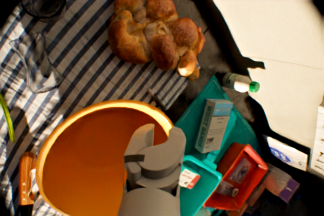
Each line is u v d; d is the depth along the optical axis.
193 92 0.462
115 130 0.374
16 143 0.277
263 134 0.754
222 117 0.497
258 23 0.317
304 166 0.703
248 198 0.909
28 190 0.300
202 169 0.610
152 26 0.281
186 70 0.350
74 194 0.306
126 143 0.403
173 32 0.297
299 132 0.562
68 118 0.219
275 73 0.409
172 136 0.230
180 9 0.352
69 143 0.322
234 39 0.414
